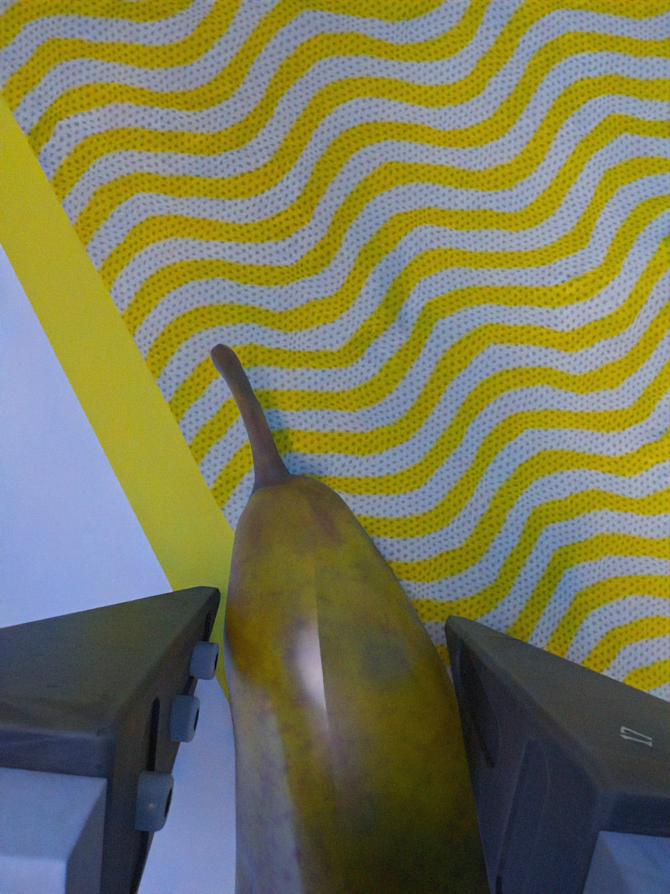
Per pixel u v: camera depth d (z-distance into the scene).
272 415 0.167
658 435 0.180
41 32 0.171
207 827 0.167
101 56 0.172
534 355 0.171
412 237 0.176
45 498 0.168
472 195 0.178
